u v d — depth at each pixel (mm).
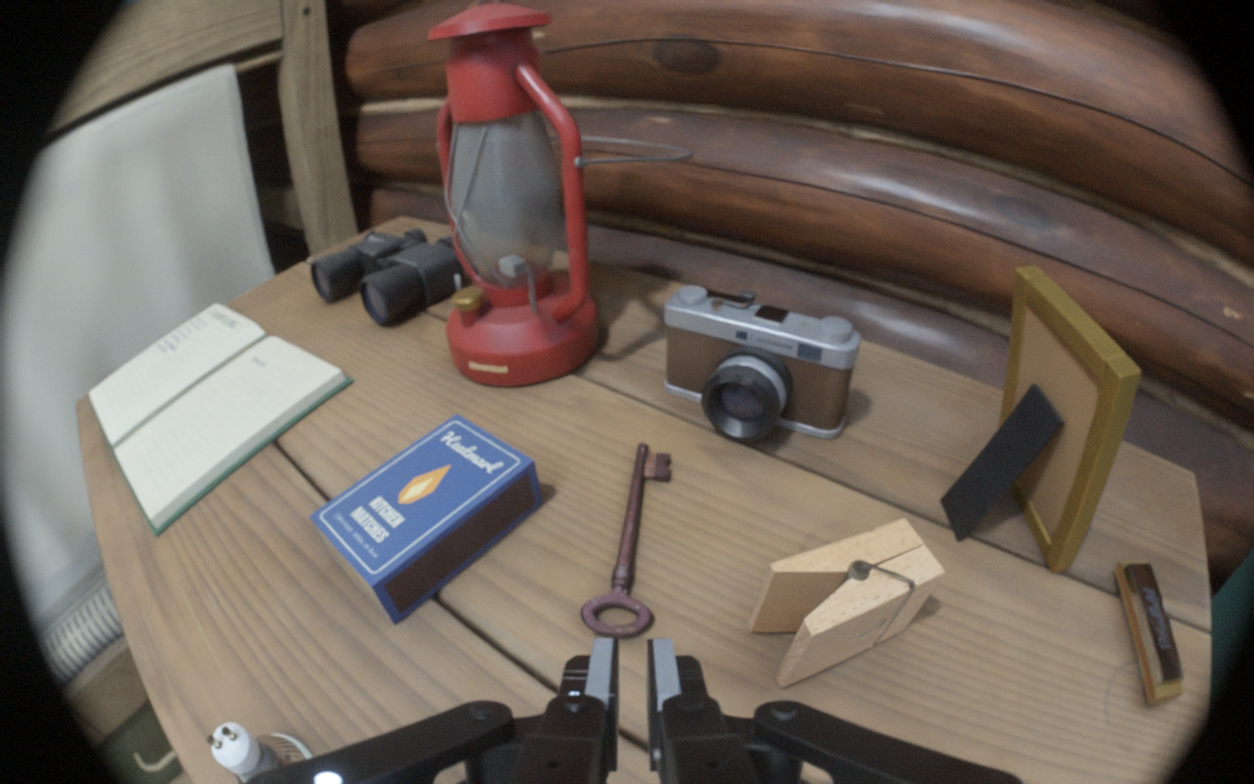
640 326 521
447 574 300
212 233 1337
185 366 468
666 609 290
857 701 238
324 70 706
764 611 258
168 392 439
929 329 504
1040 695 219
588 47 529
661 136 556
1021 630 254
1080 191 361
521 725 106
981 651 249
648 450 390
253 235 1474
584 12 506
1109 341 212
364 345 514
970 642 255
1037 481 298
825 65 412
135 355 1297
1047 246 375
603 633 271
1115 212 347
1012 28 301
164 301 1338
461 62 331
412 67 693
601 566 314
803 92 451
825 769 86
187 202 1297
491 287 443
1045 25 286
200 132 1169
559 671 260
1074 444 248
